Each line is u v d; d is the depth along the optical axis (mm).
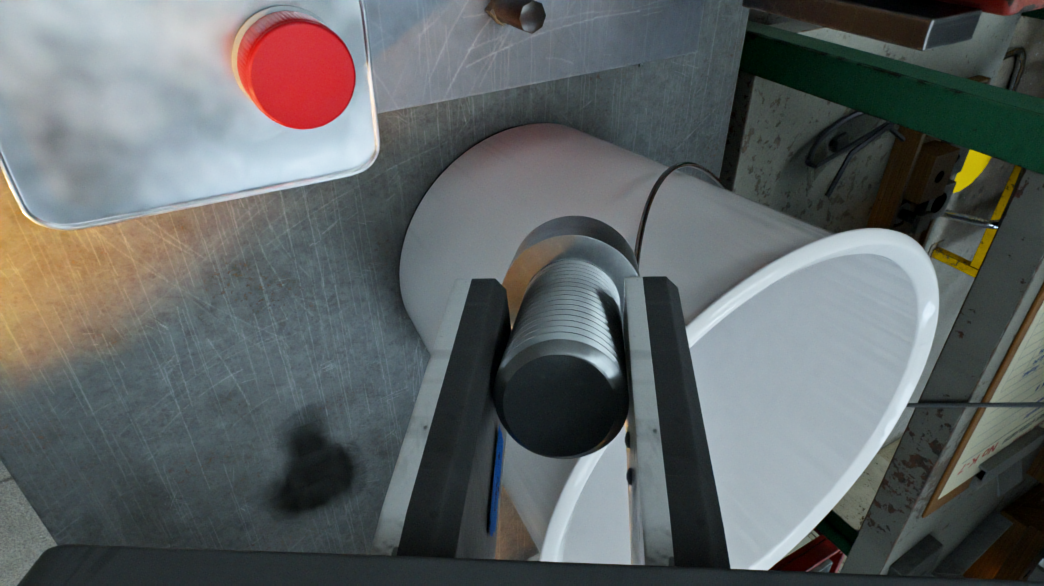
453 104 456
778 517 464
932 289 363
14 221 361
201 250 419
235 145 214
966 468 627
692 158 601
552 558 300
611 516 475
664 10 358
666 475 78
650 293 109
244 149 216
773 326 490
